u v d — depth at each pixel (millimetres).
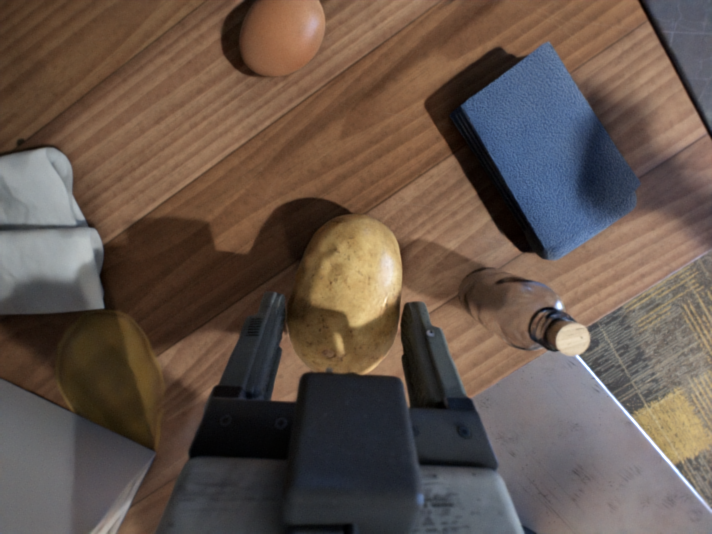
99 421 260
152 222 240
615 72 226
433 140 232
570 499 365
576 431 354
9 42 226
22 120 232
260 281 246
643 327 1176
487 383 255
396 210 239
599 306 247
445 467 98
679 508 365
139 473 241
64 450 229
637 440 355
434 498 90
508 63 226
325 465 75
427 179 236
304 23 188
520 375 347
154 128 232
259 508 84
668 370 1195
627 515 367
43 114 231
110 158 235
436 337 162
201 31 224
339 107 230
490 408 352
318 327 177
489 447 105
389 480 73
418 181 236
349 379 97
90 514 203
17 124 232
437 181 236
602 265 243
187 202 239
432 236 241
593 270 244
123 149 234
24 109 231
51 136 233
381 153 234
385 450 79
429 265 244
